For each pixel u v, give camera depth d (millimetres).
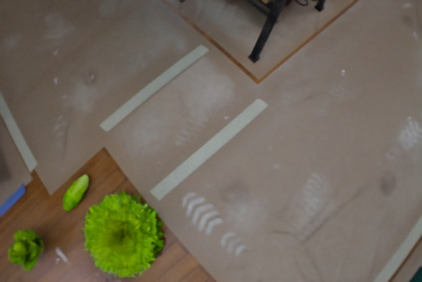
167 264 783
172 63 977
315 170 861
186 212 828
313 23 1035
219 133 897
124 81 959
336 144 886
